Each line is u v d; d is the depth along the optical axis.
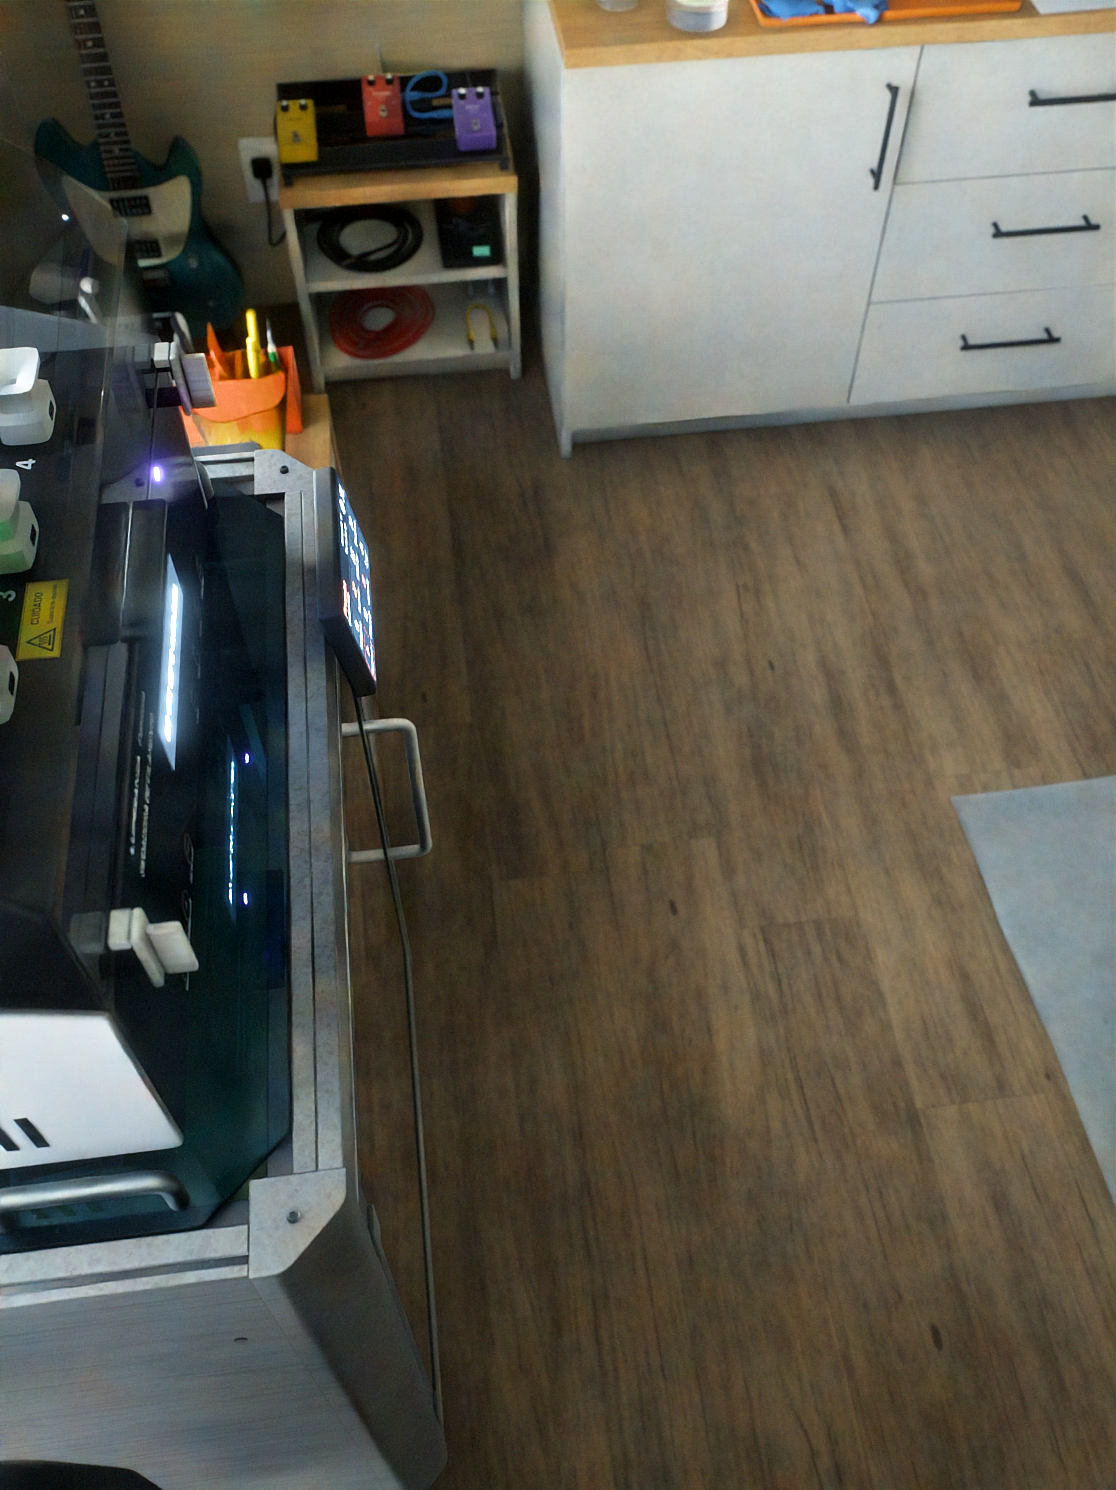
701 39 1.999
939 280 2.401
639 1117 1.845
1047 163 2.243
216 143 2.640
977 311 2.465
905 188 2.247
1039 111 2.167
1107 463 2.626
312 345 2.660
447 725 2.249
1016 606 2.403
